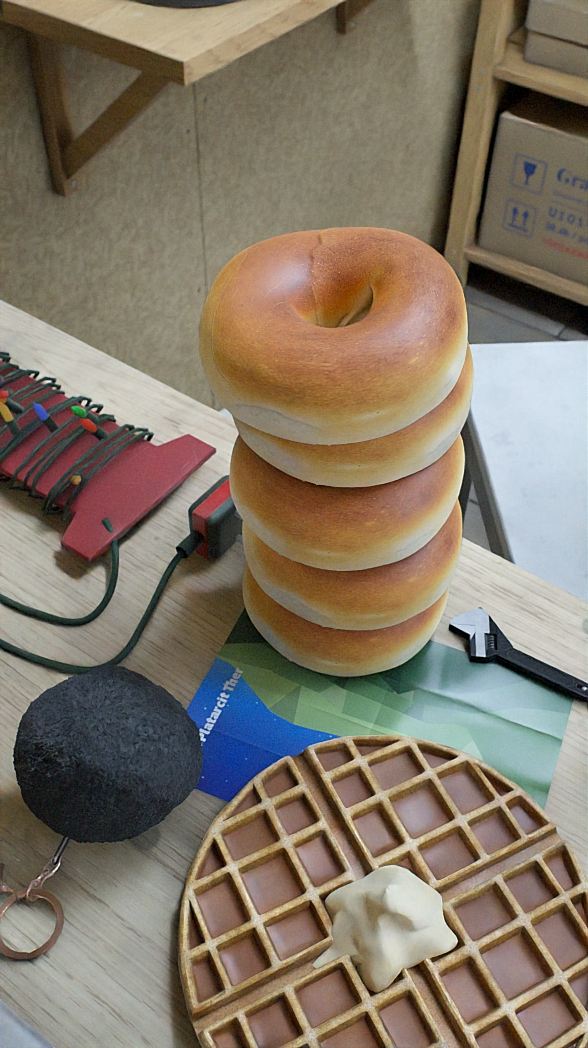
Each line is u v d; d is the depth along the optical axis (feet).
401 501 1.399
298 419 1.214
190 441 1.984
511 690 1.666
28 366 2.211
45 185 3.992
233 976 1.316
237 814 1.448
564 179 6.502
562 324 7.258
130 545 1.866
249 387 1.225
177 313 5.143
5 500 1.937
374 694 1.655
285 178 5.408
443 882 1.388
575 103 6.607
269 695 1.650
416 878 1.360
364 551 1.411
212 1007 1.284
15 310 2.348
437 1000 1.305
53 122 3.785
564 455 2.582
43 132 3.860
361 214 6.316
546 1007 1.297
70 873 1.444
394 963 1.291
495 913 1.377
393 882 1.314
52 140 3.848
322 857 1.426
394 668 1.691
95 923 1.397
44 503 1.861
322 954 1.338
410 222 6.970
